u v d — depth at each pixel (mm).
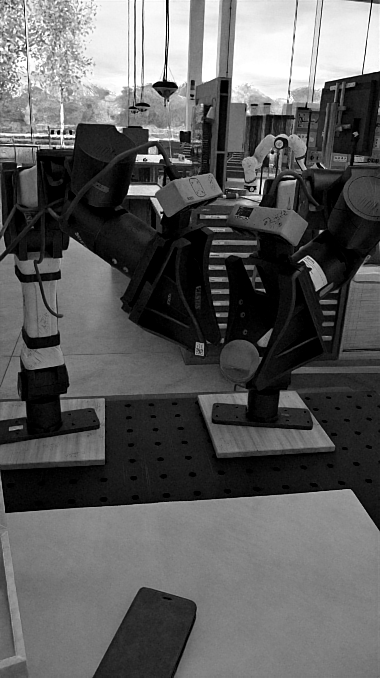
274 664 576
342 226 518
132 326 3960
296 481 893
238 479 892
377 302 3440
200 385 3085
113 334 3790
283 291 502
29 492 836
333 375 3292
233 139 5939
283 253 526
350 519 807
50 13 33501
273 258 526
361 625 628
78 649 583
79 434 977
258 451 954
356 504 841
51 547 727
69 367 3238
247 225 516
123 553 722
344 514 817
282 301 507
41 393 915
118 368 3256
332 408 1141
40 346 873
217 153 6282
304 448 968
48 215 805
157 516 796
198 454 957
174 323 534
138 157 11119
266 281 586
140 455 946
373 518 812
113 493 843
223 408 1073
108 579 679
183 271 505
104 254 537
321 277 542
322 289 547
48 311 856
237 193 3499
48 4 34639
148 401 1136
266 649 593
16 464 885
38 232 792
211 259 3132
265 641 603
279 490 869
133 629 590
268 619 632
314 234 835
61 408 1064
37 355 880
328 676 565
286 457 959
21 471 886
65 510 799
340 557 732
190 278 559
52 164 555
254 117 10925
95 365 3282
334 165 11425
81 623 615
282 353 526
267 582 685
